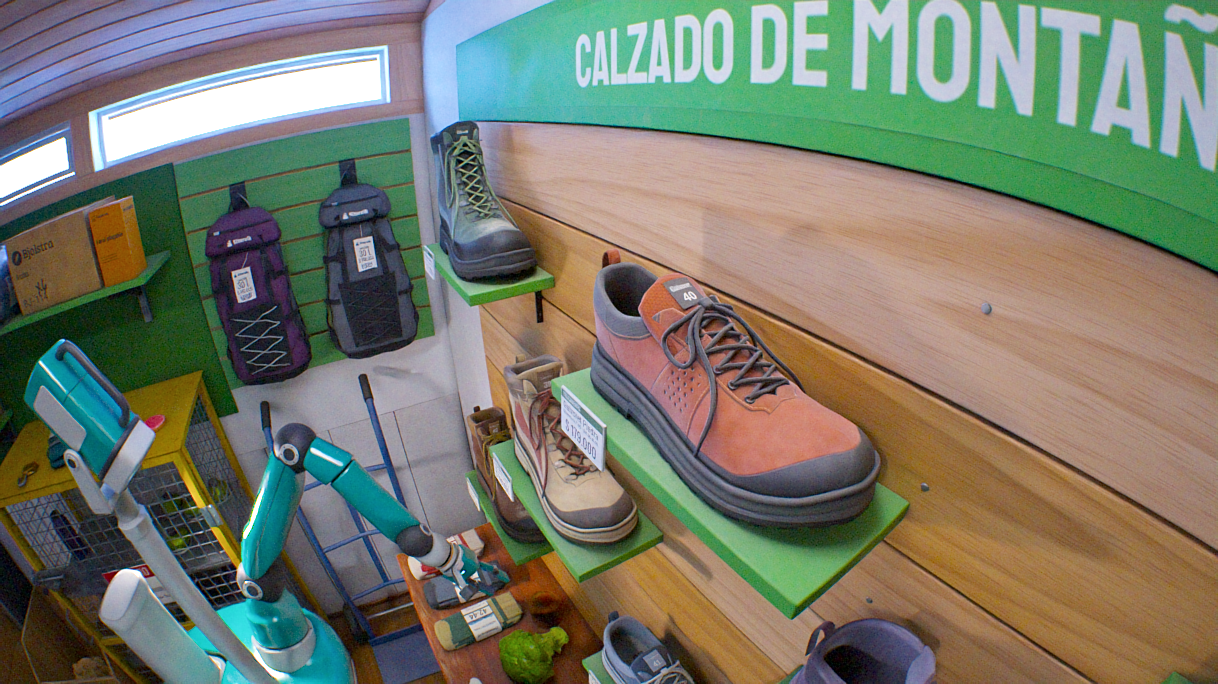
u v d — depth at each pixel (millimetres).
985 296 246
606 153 554
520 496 719
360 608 1812
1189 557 129
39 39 415
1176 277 140
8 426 732
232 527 1143
